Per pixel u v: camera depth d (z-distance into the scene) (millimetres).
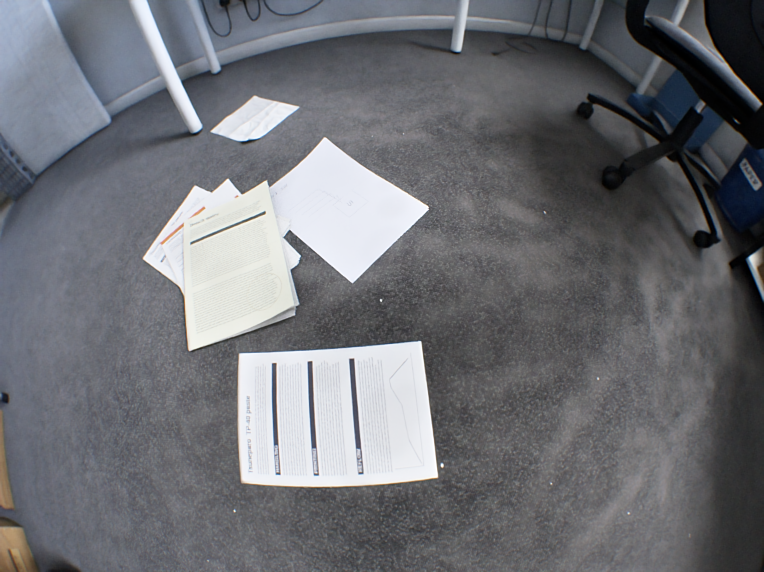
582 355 436
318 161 619
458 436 390
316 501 347
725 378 380
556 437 380
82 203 624
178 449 366
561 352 440
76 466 312
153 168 657
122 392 399
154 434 373
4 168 538
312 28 940
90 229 573
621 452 355
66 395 378
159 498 322
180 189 610
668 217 581
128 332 451
